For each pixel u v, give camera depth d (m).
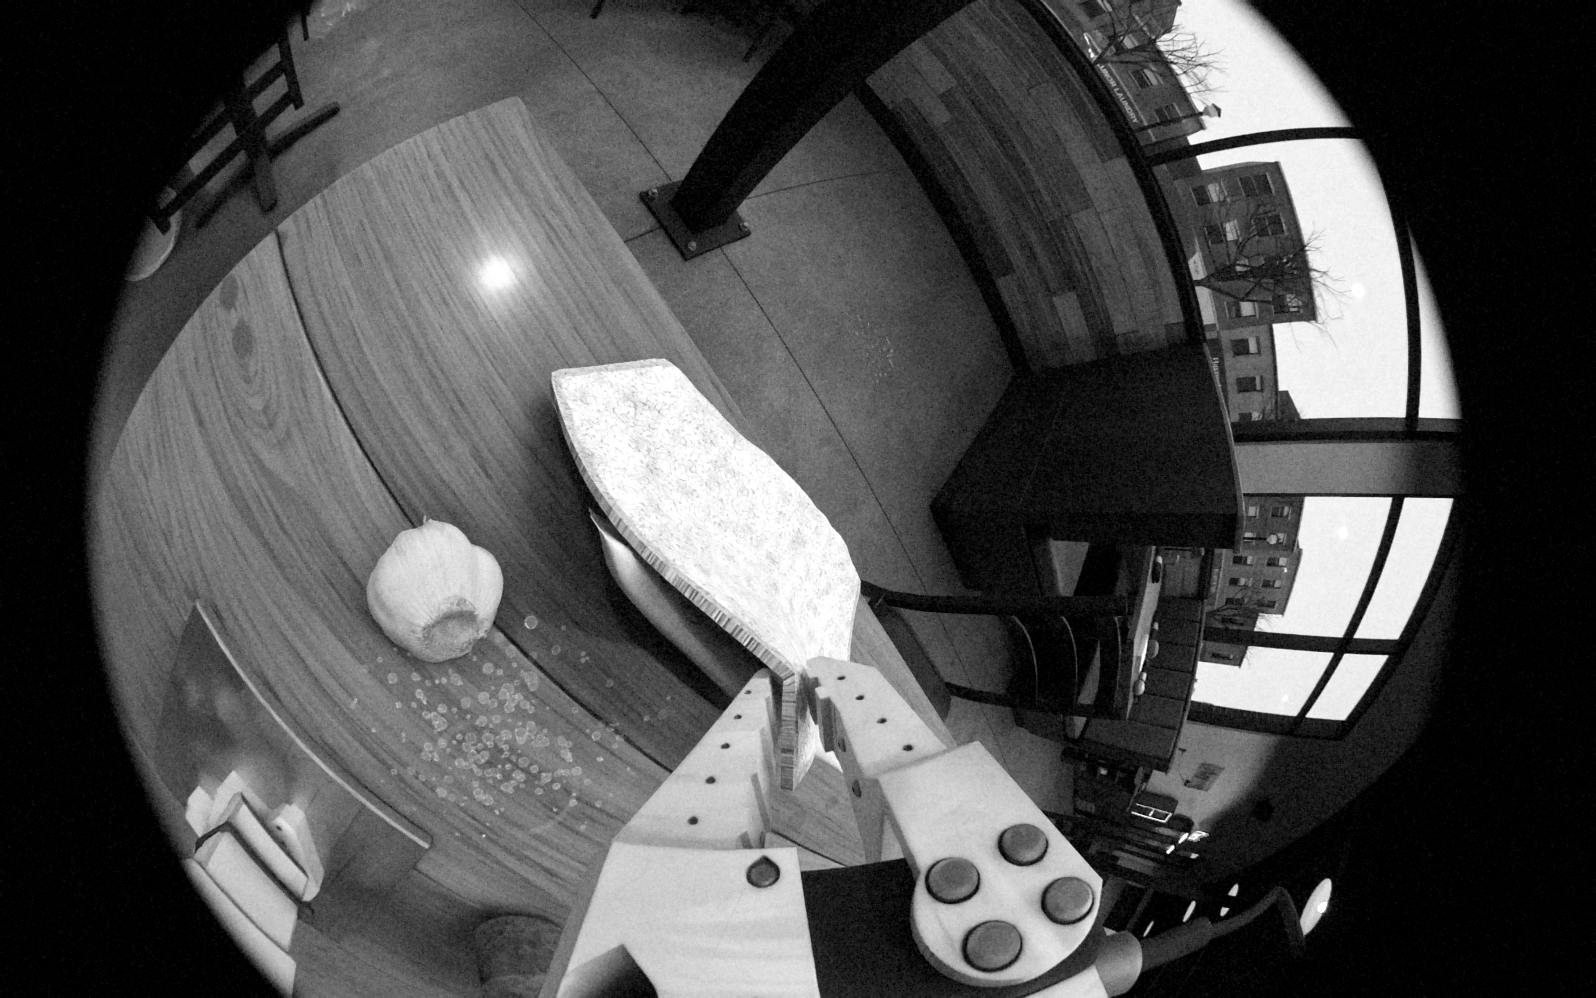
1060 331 1.592
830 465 1.199
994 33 0.712
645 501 0.132
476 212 0.121
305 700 0.081
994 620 1.797
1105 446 1.071
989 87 0.948
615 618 0.165
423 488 0.121
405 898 0.084
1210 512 0.625
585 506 0.159
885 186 1.393
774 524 0.191
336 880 0.056
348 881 0.061
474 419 0.132
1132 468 0.921
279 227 0.056
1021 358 1.856
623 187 0.828
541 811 0.139
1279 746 1.224
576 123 0.725
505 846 0.126
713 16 0.899
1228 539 0.603
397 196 0.096
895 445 1.359
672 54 0.839
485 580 0.111
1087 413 1.265
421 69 0.388
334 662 0.094
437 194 0.108
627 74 0.772
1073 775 3.567
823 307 1.188
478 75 0.513
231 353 0.055
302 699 0.080
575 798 0.149
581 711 0.155
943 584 1.528
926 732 0.066
